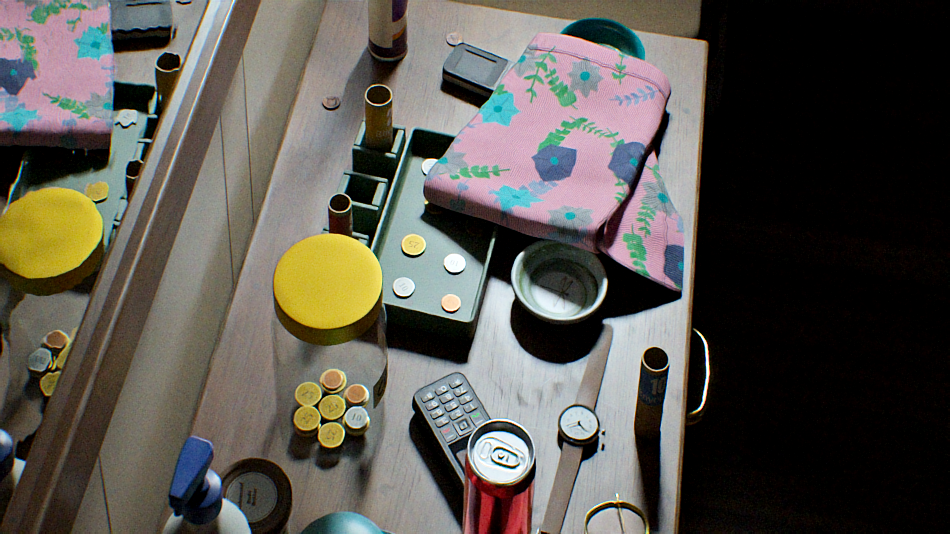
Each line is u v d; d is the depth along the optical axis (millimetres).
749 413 2598
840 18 3286
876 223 2899
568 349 1506
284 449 1414
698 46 1807
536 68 1724
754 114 3077
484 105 1694
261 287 1538
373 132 1609
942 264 2840
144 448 1341
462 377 1452
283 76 1722
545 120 1681
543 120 1681
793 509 2478
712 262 2815
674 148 1694
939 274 2823
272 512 1305
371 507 1378
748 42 3219
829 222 2895
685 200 1644
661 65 1782
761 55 3195
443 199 1593
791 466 2532
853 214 2911
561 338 1514
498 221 1566
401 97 1726
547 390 1472
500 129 1667
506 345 1505
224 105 1488
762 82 3141
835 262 2830
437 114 1711
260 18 1592
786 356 2681
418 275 1552
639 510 1385
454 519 1375
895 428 2592
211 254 1497
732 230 2869
